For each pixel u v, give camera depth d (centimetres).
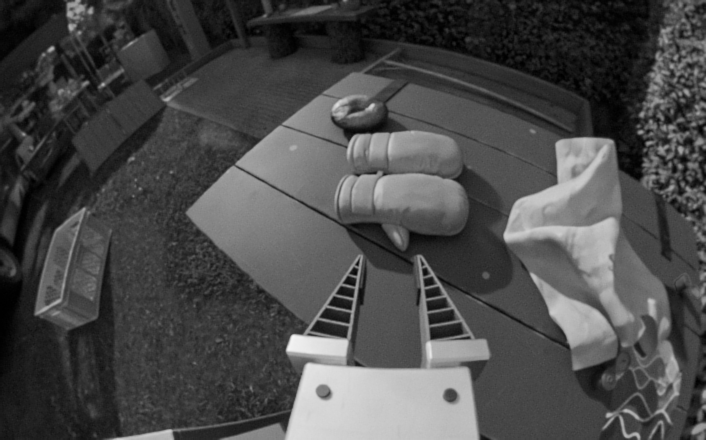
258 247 32.8
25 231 167.0
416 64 171.3
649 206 26.0
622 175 30.3
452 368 9.5
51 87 200.4
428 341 11.4
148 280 99.2
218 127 160.1
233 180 40.9
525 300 24.1
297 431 7.7
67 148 271.8
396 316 25.8
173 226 115.0
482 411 18.9
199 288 93.8
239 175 41.3
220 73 228.8
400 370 9.8
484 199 32.0
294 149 42.7
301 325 81.5
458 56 152.7
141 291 96.4
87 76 530.7
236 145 142.8
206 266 99.2
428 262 28.5
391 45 177.3
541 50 129.7
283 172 39.9
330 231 32.6
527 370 20.1
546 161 34.2
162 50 322.4
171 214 120.1
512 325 23.0
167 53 418.1
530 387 19.0
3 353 74.4
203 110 181.8
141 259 106.8
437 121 42.0
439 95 46.8
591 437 13.5
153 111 206.4
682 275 16.9
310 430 7.8
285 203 36.3
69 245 109.5
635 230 24.7
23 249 146.5
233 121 159.6
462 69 159.0
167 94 228.6
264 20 182.3
